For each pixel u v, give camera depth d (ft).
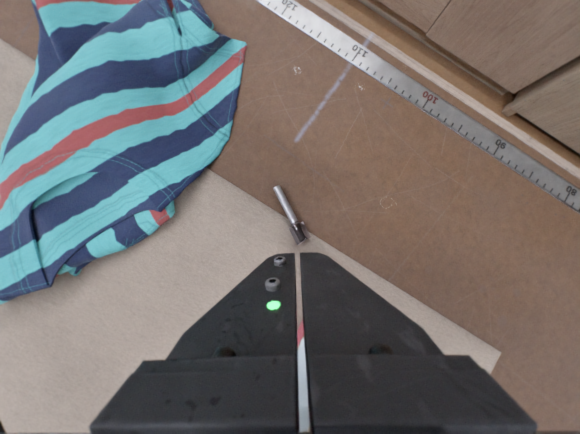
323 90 0.778
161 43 0.659
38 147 0.611
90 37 0.672
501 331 0.750
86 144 0.622
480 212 0.772
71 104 0.598
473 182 0.778
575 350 0.756
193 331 0.202
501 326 0.751
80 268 0.687
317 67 0.782
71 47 0.652
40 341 0.692
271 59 0.778
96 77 0.612
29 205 0.610
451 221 0.767
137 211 0.668
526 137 0.798
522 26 2.933
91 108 0.610
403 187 0.768
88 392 0.688
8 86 0.735
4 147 0.674
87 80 0.607
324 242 0.742
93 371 0.692
